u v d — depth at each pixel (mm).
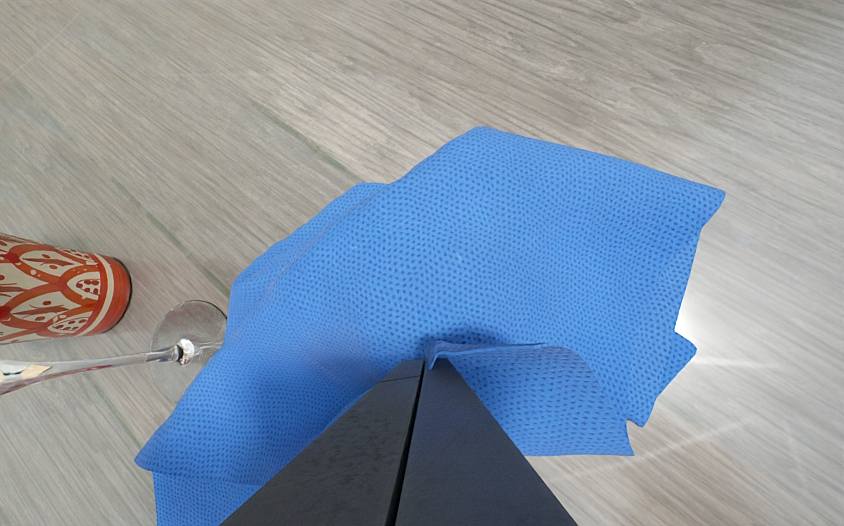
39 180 215
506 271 111
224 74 193
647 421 121
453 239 106
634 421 115
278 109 181
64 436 178
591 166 118
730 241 124
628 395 116
